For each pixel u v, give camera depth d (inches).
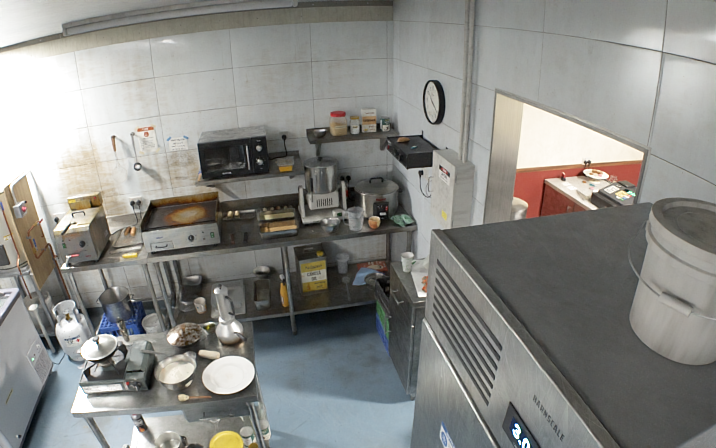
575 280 31.28
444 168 94.31
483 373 31.07
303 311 137.08
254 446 87.04
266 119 132.36
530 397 24.73
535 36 62.32
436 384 41.14
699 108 36.43
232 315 83.12
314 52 126.42
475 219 93.09
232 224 132.81
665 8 37.56
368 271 153.92
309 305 139.29
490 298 29.58
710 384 20.53
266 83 127.43
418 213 129.19
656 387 21.11
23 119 112.61
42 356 113.21
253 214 139.97
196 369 79.01
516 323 27.05
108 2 46.72
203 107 126.14
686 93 37.71
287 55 125.08
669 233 21.14
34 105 111.89
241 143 118.97
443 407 39.73
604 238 36.96
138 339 86.11
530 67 65.33
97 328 141.73
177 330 84.02
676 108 39.48
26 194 117.64
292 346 136.25
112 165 126.67
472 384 33.27
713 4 31.44
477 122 86.18
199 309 134.33
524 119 151.89
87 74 112.75
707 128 35.89
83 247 110.84
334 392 118.90
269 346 136.21
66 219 112.87
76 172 124.46
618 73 47.15
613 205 132.35
